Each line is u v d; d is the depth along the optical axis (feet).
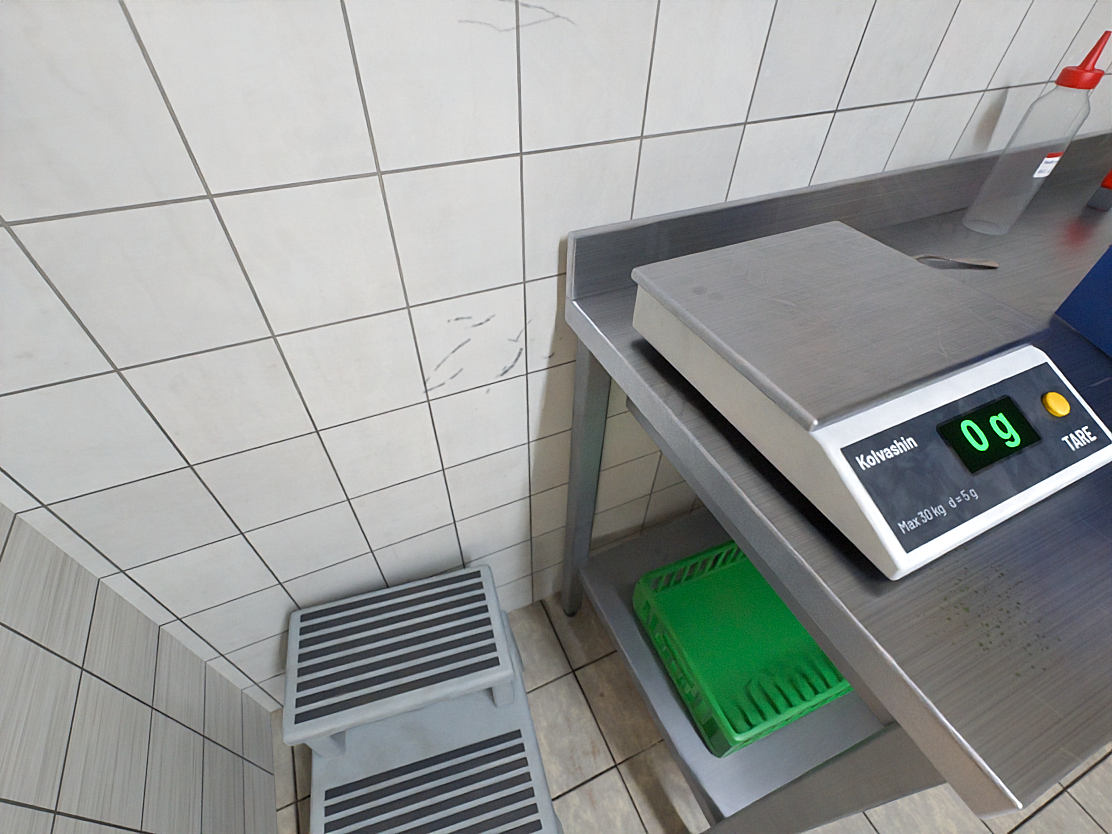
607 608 3.384
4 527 1.803
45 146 1.271
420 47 1.450
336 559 2.808
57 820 1.649
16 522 1.864
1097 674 1.099
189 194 1.456
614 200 2.036
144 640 2.415
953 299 1.627
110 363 1.667
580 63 1.650
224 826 2.599
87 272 1.478
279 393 1.991
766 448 1.454
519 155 1.765
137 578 2.315
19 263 1.402
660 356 1.877
